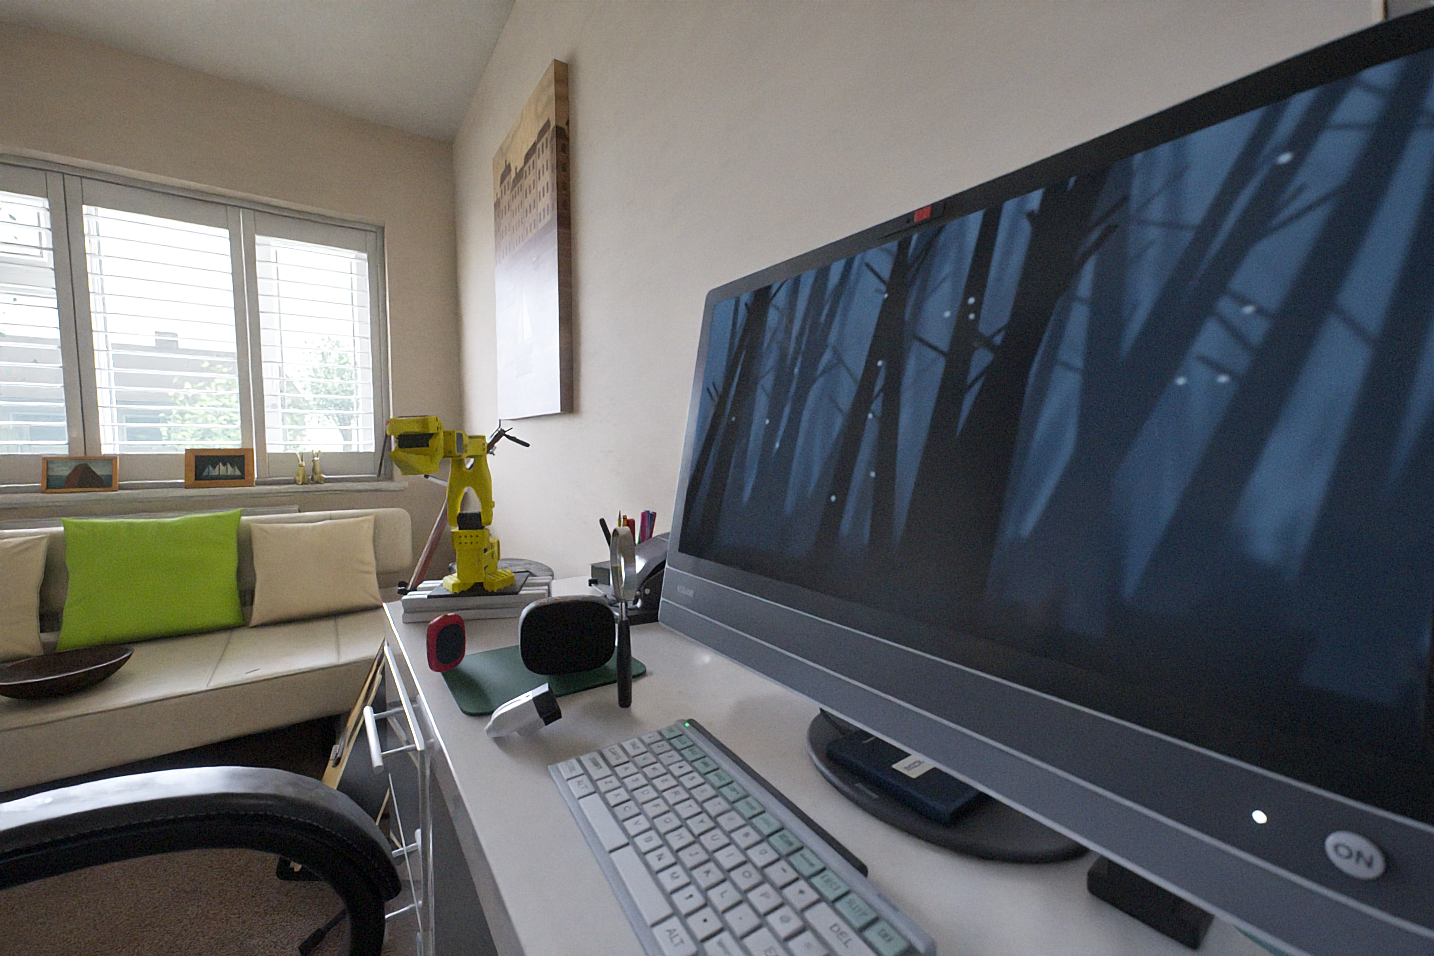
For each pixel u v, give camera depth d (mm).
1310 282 254
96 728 1389
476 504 2627
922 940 304
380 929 524
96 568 1791
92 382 2218
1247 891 242
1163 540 281
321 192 2506
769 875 352
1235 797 250
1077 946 320
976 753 338
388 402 2755
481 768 492
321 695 1633
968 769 341
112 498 2158
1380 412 233
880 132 720
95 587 1780
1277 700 243
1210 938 327
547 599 685
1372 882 217
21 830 388
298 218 2552
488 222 2289
